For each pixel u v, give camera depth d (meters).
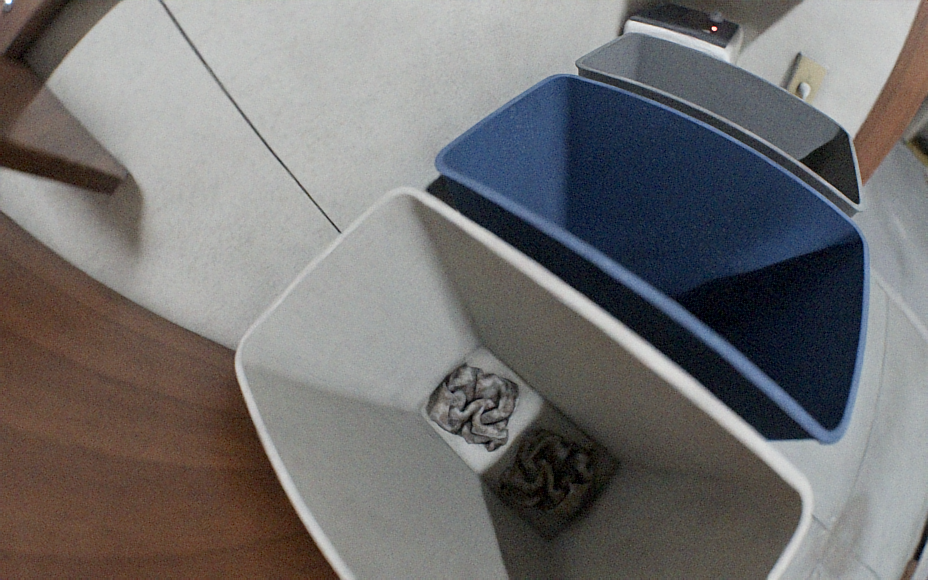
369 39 0.210
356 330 0.329
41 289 0.072
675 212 0.334
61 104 0.058
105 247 0.133
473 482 0.447
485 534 0.297
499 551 0.275
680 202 0.317
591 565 0.245
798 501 0.080
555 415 0.525
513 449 0.513
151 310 0.189
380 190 0.330
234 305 0.264
